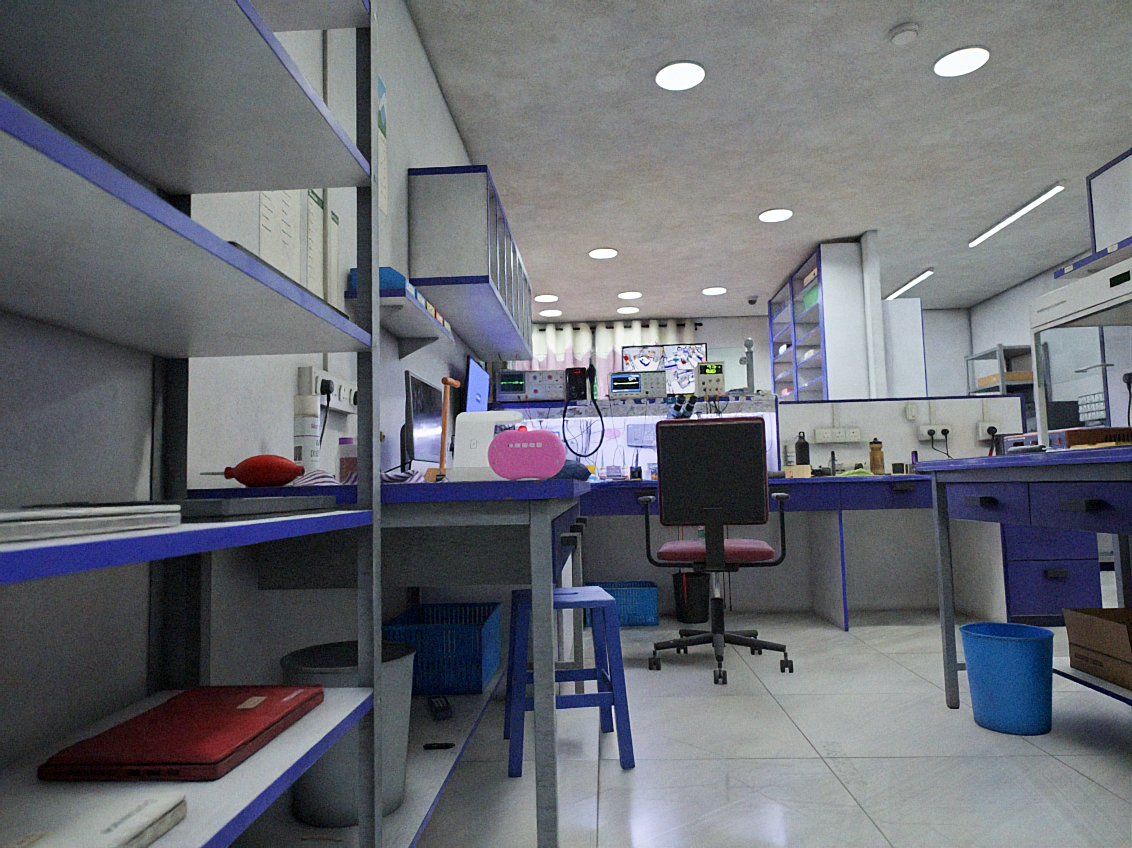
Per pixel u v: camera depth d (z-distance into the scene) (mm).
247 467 1229
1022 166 4495
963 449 4268
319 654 1511
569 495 1166
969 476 2234
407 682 1404
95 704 1010
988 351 7024
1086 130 4044
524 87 3459
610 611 2019
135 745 826
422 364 2927
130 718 1011
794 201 4963
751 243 5816
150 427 1151
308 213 1808
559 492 1167
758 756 2032
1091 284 1853
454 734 1793
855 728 2239
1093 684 2074
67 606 963
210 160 1095
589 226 5338
